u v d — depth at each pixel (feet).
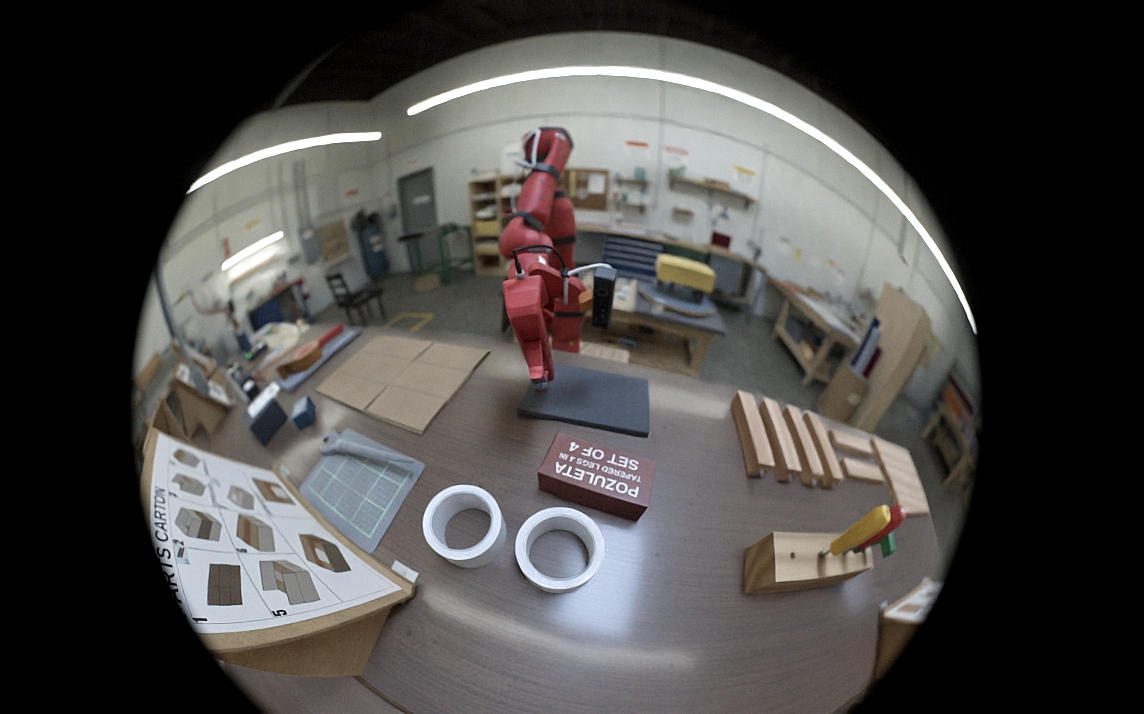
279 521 0.654
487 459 1.340
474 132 8.255
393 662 0.556
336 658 0.376
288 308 9.165
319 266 10.304
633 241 9.276
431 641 0.669
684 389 1.795
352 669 0.423
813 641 0.457
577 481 1.080
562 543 1.033
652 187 8.891
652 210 9.707
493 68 4.991
